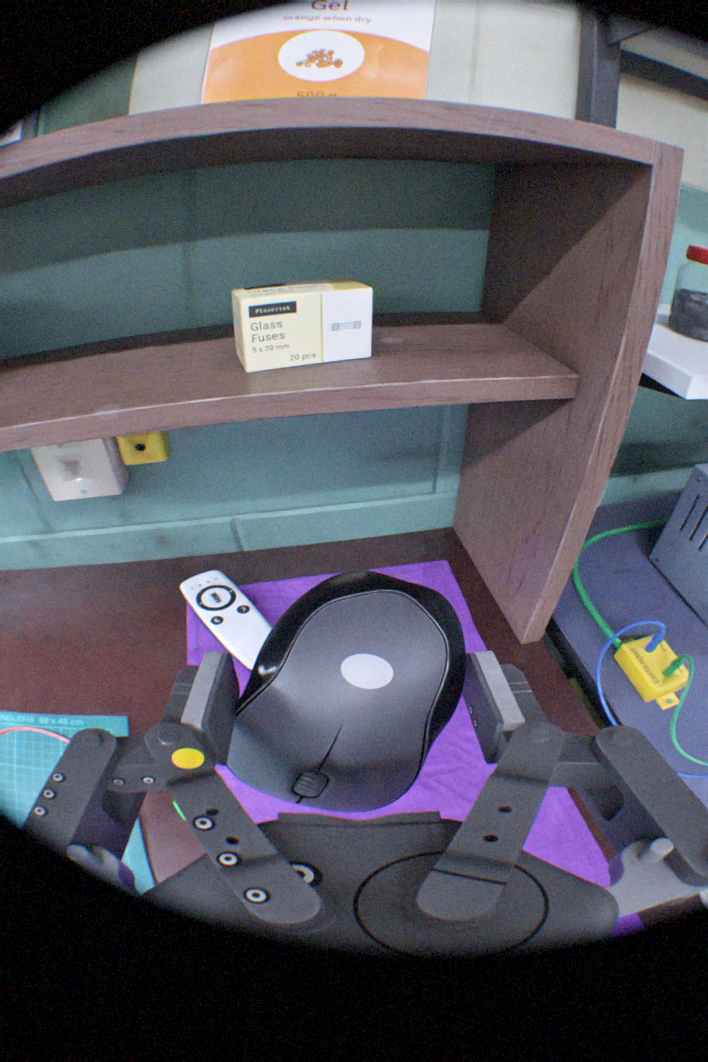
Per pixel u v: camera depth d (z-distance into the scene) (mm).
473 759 331
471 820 73
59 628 396
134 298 332
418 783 309
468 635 445
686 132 329
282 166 296
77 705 325
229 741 117
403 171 322
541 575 384
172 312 351
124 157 152
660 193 195
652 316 244
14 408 233
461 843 67
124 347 319
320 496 513
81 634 395
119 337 349
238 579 488
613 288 246
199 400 243
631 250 223
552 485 350
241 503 492
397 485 530
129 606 437
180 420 246
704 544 451
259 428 444
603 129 167
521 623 431
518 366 300
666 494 667
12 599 414
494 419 427
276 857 58
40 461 353
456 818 282
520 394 293
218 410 249
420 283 393
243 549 536
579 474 315
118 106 191
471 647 433
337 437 473
